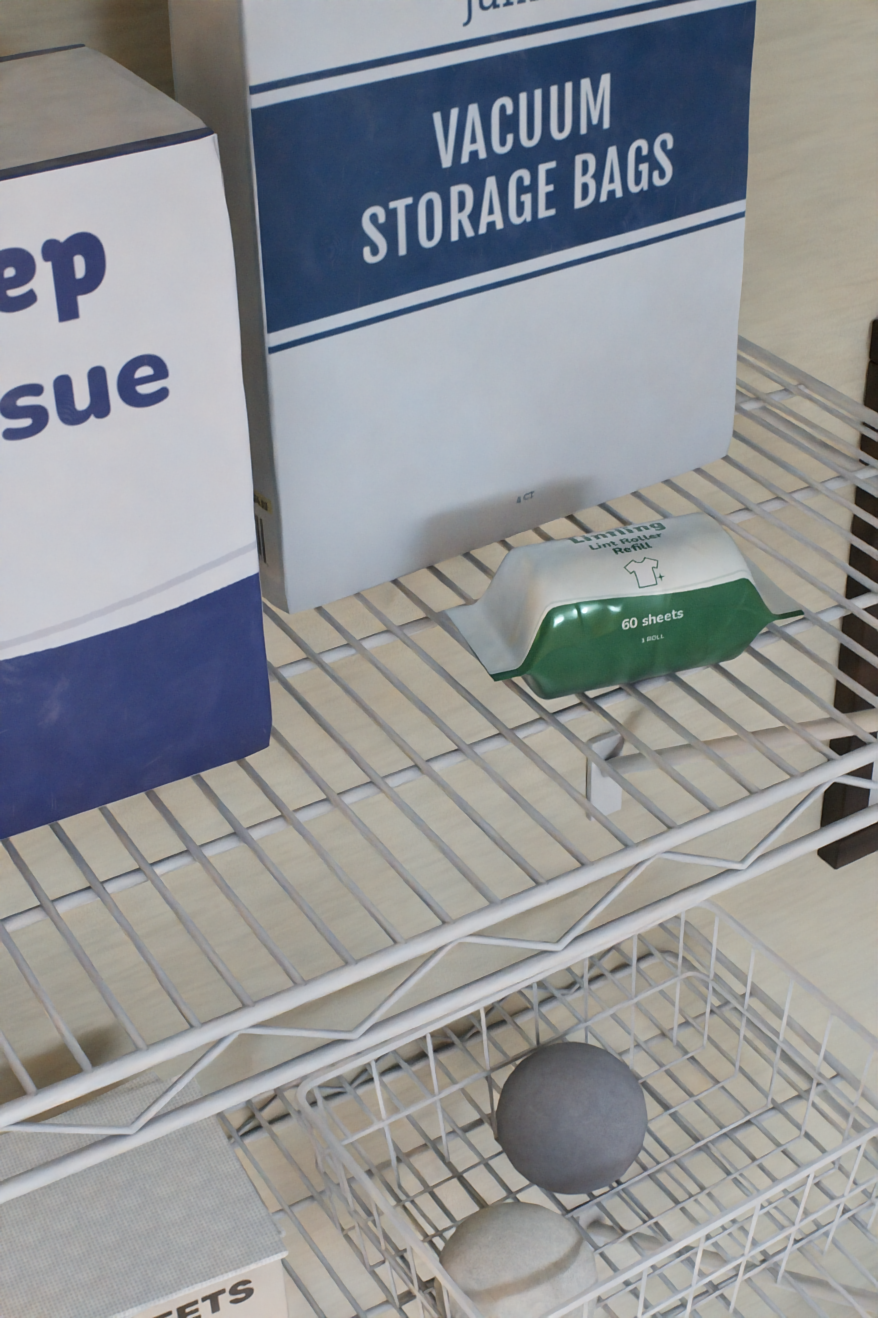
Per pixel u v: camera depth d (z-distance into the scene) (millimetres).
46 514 550
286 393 654
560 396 724
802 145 897
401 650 913
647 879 1087
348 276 647
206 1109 542
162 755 612
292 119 608
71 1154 526
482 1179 1139
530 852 1025
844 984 1244
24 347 523
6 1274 744
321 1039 1009
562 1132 888
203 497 574
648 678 669
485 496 726
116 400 545
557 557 635
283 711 893
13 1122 506
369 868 969
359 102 618
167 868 593
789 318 944
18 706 576
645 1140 1208
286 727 898
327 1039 1011
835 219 930
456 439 705
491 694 957
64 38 692
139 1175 786
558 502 749
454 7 621
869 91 903
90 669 582
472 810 606
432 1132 1093
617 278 713
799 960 1204
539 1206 844
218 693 611
